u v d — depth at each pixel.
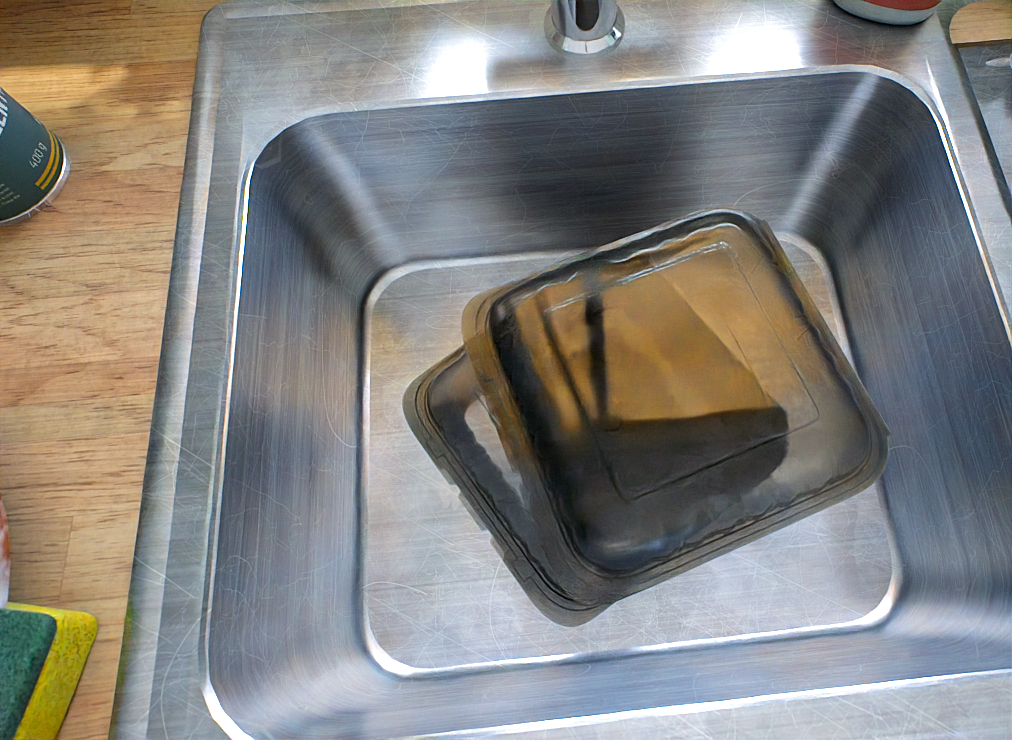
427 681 0.443
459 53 0.418
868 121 0.448
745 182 0.509
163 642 0.302
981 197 0.383
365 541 0.485
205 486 0.326
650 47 0.420
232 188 0.384
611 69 0.414
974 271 0.380
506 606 0.471
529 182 0.484
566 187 0.493
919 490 0.452
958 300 0.396
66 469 0.331
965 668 0.311
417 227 0.518
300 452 0.413
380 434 0.513
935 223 0.413
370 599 0.473
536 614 0.469
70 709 0.295
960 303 0.395
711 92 0.423
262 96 0.407
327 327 0.474
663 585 0.476
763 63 0.416
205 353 0.350
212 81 0.409
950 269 0.402
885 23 0.425
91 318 0.359
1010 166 0.398
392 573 0.479
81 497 0.327
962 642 0.367
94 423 0.339
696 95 0.424
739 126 0.453
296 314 0.429
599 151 0.462
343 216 0.483
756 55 0.418
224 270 0.366
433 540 0.486
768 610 0.471
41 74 0.414
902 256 0.452
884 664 0.340
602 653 0.460
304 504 0.410
